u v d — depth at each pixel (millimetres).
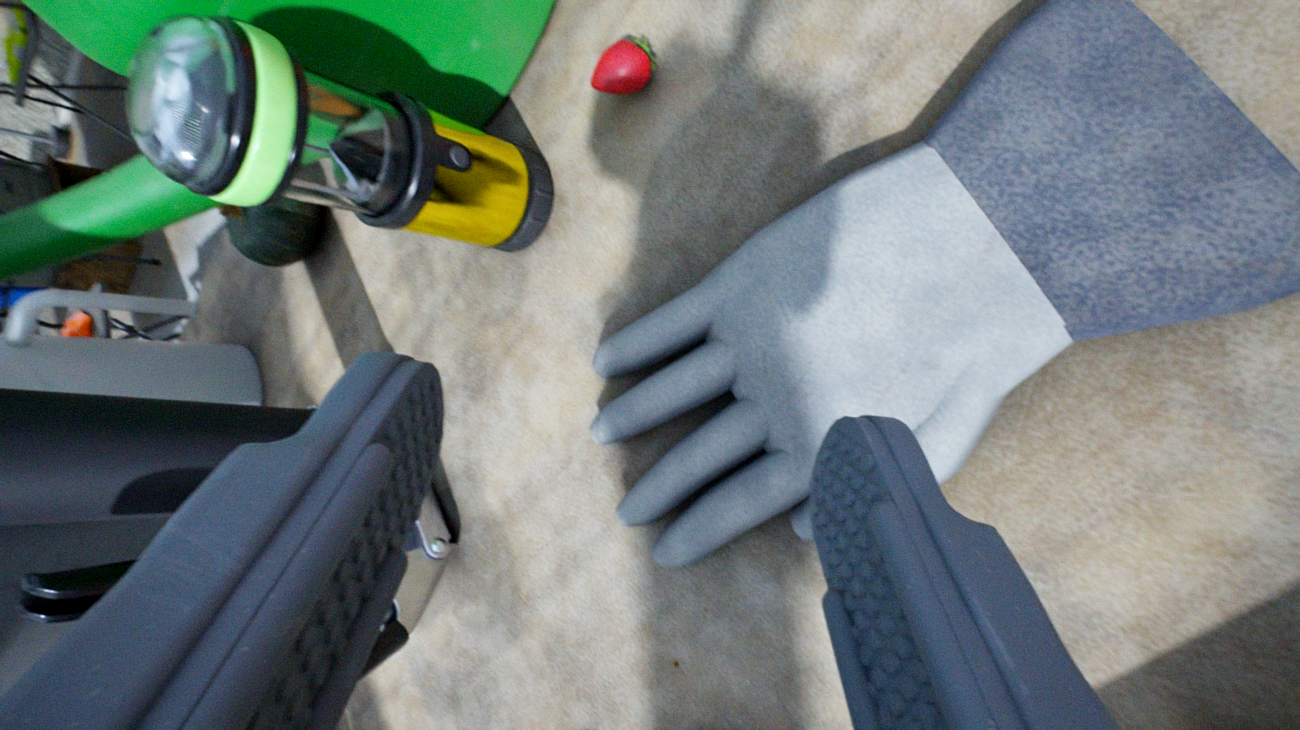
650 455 259
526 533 301
